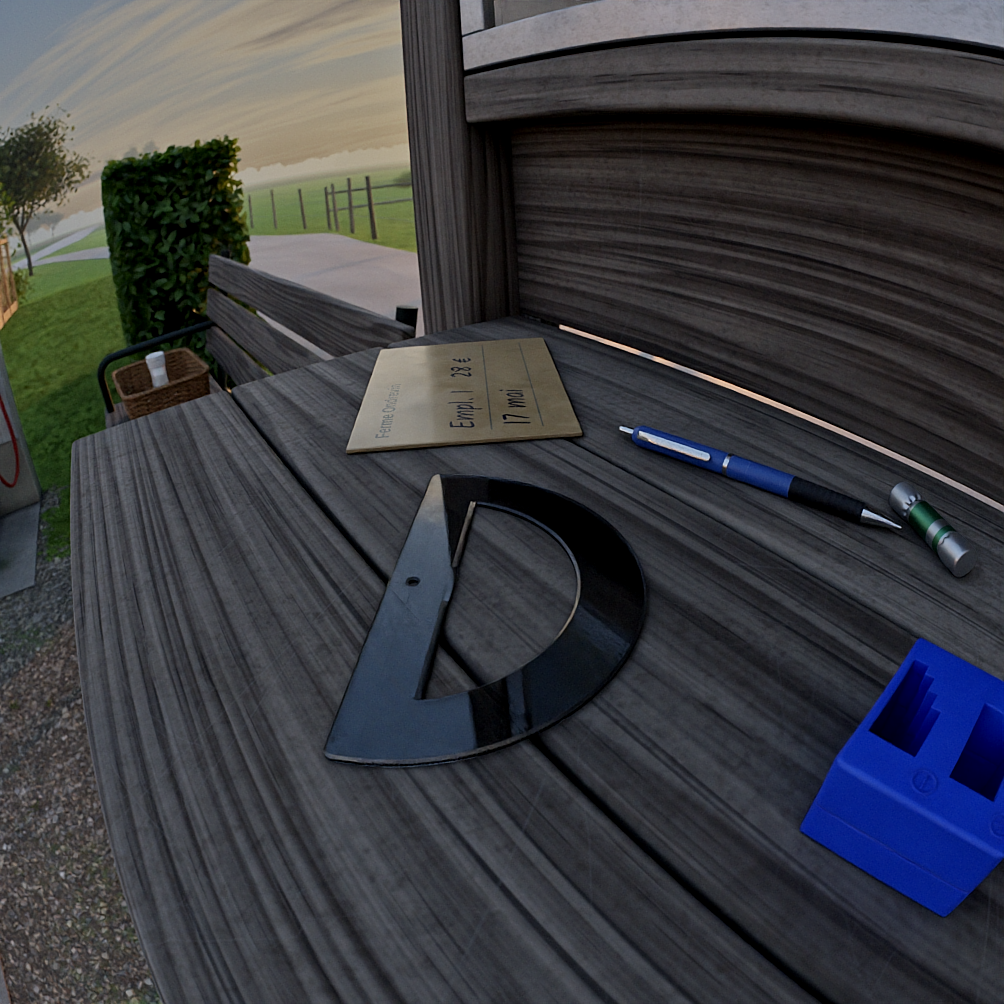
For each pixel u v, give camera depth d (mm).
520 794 150
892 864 107
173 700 179
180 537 261
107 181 1828
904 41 176
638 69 293
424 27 425
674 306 393
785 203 297
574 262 458
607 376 394
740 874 122
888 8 165
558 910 121
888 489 262
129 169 1865
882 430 294
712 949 107
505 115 399
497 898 124
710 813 139
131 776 151
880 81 189
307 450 328
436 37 418
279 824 142
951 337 243
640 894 122
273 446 345
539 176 454
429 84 450
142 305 2105
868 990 87
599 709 173
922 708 128
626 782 151
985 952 82
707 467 283
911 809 100
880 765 111
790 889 116
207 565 242
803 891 115
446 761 160
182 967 102
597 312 456
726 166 318
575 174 422
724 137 310
